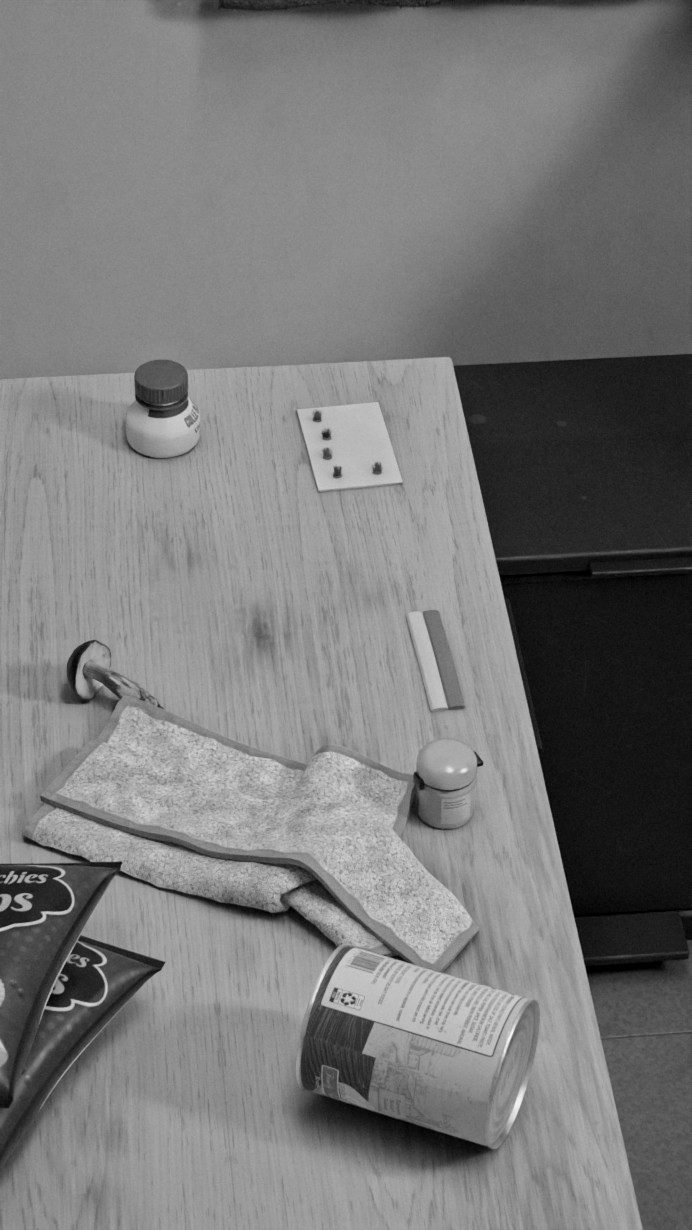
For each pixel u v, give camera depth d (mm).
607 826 2602
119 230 2619
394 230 2646
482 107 2578
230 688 1792
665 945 2636
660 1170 2491
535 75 2564
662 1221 2450
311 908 1627
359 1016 1492
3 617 1842
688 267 2699
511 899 1655
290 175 2601
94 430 1994
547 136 2602
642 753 2553
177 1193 1494
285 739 1757
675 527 2426
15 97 2530
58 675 1800
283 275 2664
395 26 2522
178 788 1705
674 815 2601
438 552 1894
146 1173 1504
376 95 2561
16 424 1999
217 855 1654
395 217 2638
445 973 1611
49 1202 1489
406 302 2693
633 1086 2563
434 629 1830
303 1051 1501
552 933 1635
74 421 2002
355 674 1802
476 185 2625
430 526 1915
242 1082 1551
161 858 1663
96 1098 1542
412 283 2682
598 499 2449
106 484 1948
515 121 2589
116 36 2504
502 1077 1492
